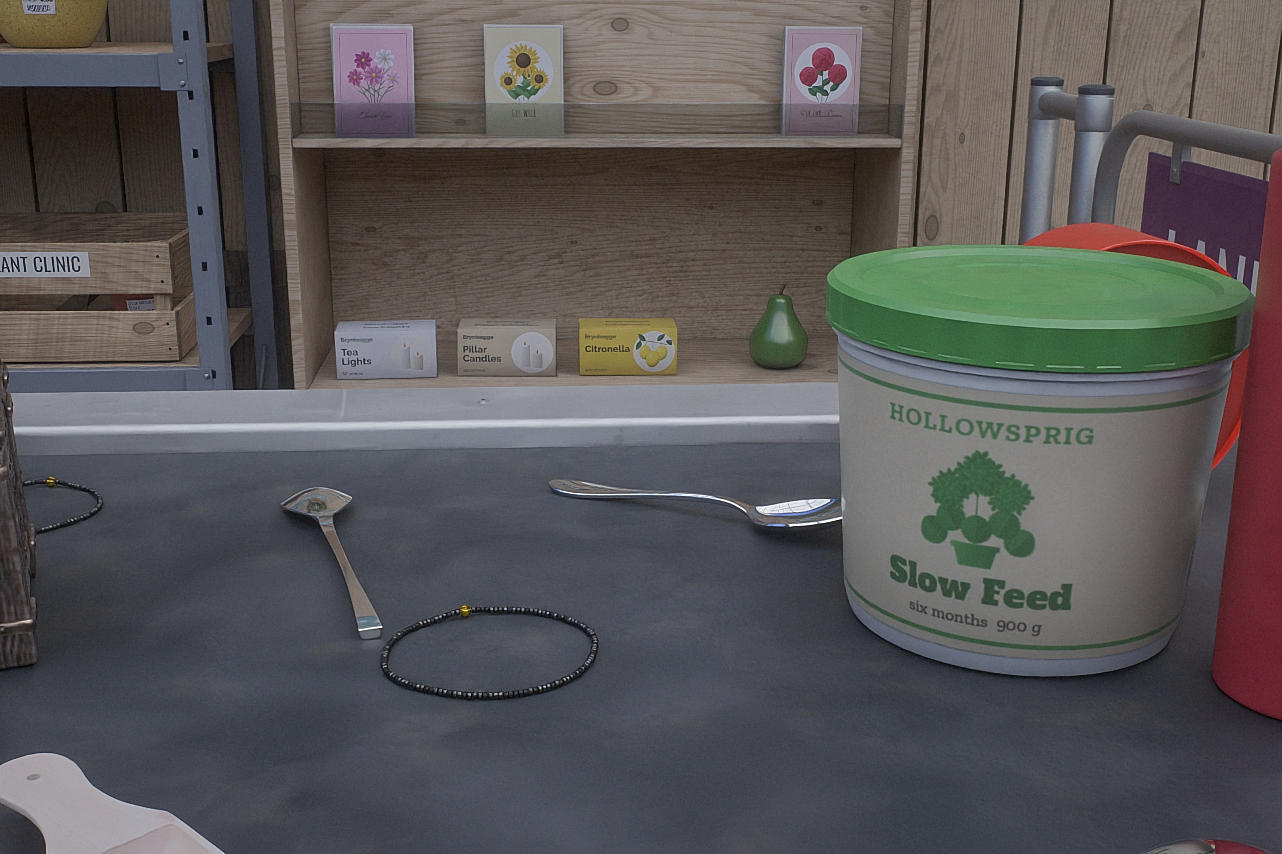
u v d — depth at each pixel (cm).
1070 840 35.1
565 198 237.1
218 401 67.8
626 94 212.0
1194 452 42.1
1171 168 157.6
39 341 199.6
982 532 42.0
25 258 196.2
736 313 244.8
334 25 203.0
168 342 201.0
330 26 203.0
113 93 230.1
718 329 245.4
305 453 64.2
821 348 239.1
